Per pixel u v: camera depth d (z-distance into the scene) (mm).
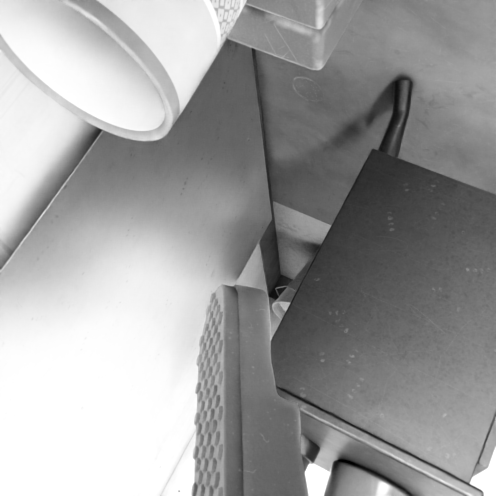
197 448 144
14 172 915
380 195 1238
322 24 367
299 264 2437
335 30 391
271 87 1569
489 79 1231
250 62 1410
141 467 1981
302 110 1588
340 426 1052
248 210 1804
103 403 1432
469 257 1177
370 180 1253
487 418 1064
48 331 1099
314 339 1133
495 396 1077
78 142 1020
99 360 1324
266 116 1685
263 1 370
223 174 1526
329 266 1186
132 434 1684
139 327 1441
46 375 1154
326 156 1710
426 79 1305
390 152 1287
